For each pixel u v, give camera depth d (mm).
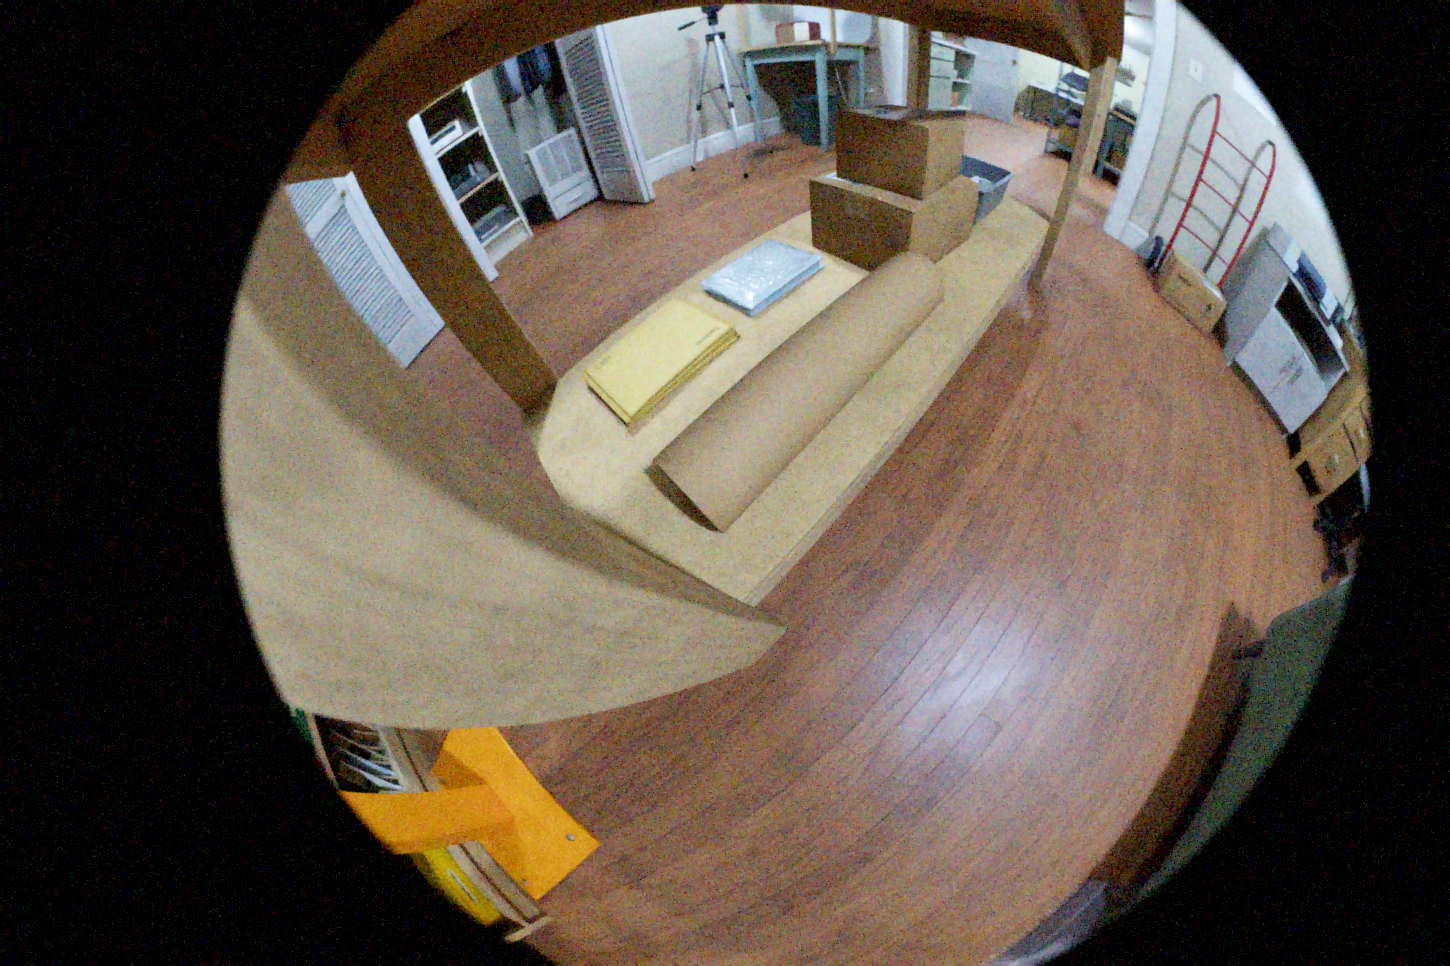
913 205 471
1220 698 241
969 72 2271
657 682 171
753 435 342
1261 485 483
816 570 595
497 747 376
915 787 378
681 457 327
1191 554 477
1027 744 382
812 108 1536
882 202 481
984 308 554
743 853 321
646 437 466
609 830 324
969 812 330
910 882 255
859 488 474
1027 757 367
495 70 731
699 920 202
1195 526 507
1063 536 571
